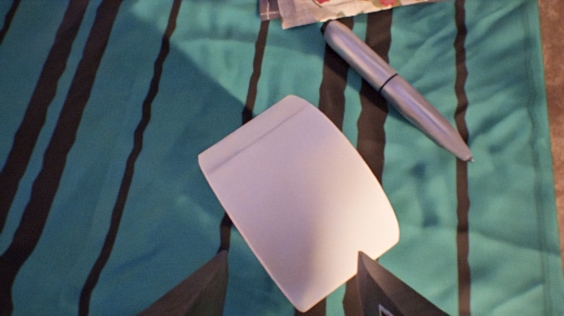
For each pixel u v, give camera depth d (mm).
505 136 224
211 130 244
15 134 257
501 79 236
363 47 230
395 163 224
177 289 95
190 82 257
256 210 133
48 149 250
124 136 248
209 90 254
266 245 131
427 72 243
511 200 211
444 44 249
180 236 222
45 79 270
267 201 134
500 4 255
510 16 251
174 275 212
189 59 264
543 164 216
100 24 282
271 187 135
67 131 254
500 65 240
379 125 234
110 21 282
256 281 208
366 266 107
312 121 145
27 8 295
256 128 155
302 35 262
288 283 136
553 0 253
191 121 247
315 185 135
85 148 248
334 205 135
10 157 251
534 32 245
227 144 156
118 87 262
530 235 204
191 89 255
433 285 200
